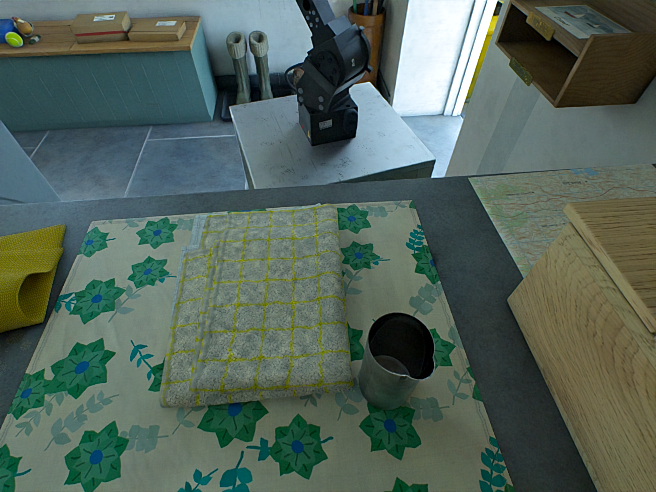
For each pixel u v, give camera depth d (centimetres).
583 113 73.1
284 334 34.5
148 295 39.5
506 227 46.2
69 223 46.6
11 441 30.4
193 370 32.7
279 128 73.2
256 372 32.0
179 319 36.6
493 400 32.7
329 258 39.2
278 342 34.0
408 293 39.7
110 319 37.7
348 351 33.4
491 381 33.8
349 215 47.4
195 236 44.8
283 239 42.1
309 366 32.2
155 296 39.5
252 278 38.7
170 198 49.6
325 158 67.0
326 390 32.2
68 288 40.1
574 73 56.2
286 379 31.4
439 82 208.0
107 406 32.2
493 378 34.0
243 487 28.4
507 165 101.3
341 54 55.5
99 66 186.0
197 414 31.8
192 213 47.7
